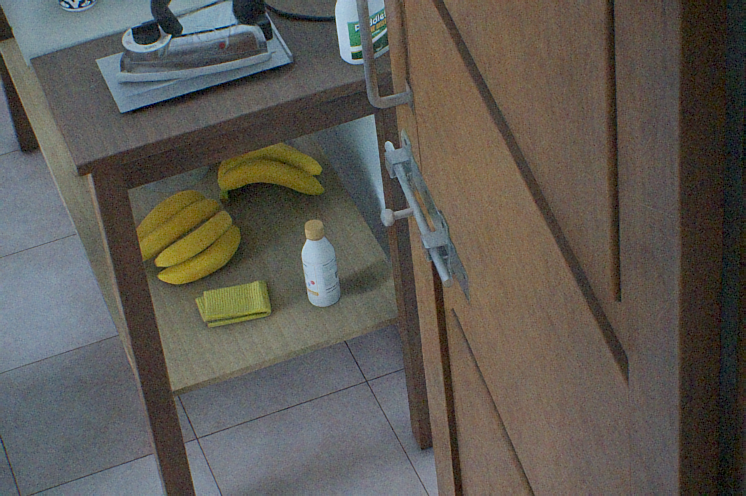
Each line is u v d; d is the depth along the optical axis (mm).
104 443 3479
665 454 1554
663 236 1416
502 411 2201
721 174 1353
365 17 2207
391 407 3481
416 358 3265
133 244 2923
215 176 3567
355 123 3485
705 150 1336
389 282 3321
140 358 3055
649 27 1331
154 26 2836
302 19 2976
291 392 3530
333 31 2947
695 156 1337
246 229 3453
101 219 2878
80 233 3484
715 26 1275
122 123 2829
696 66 1291
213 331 3272
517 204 1870
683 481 1535
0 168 4072
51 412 3546
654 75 1345
